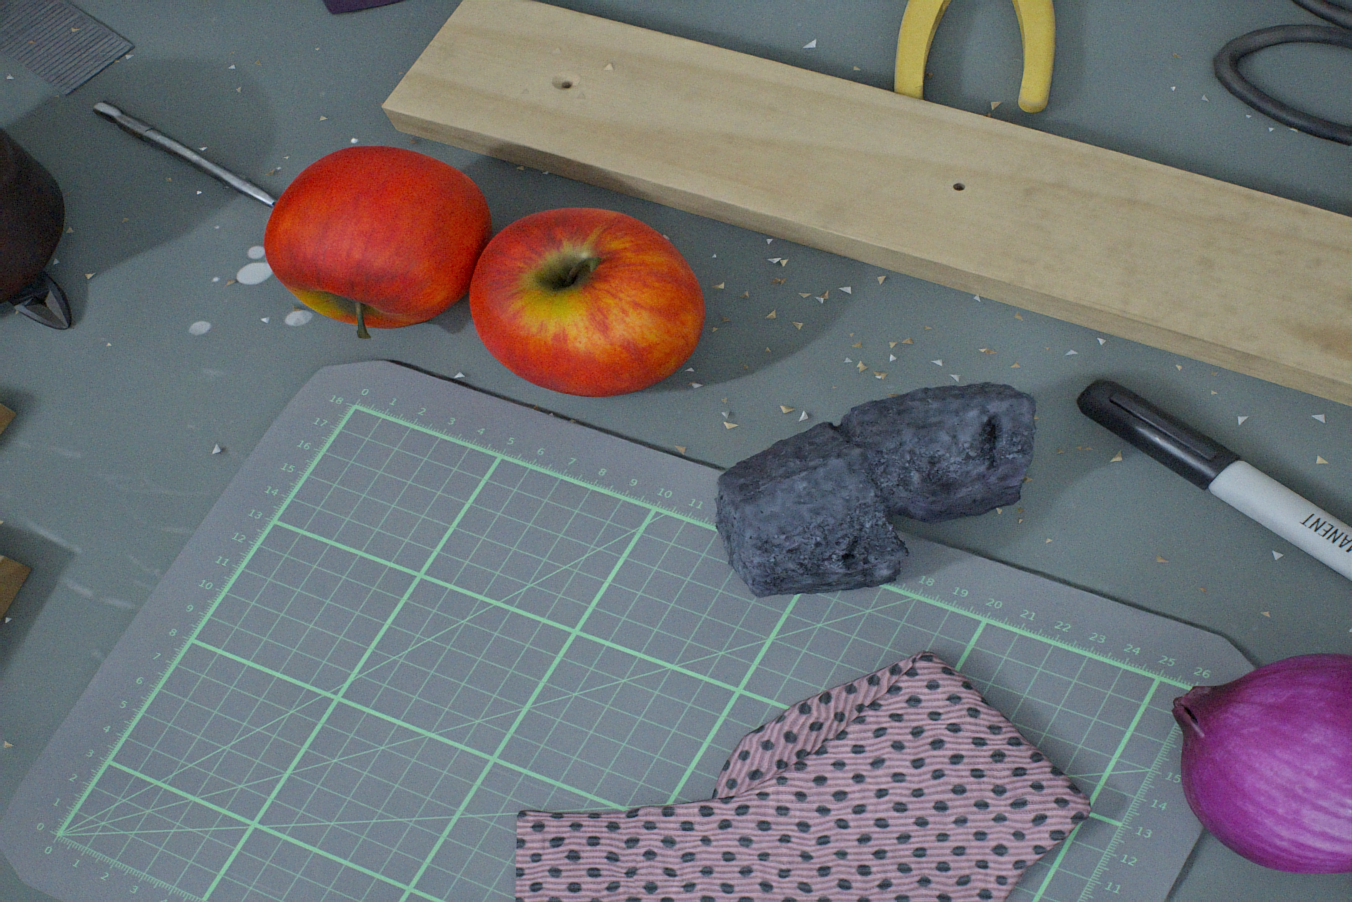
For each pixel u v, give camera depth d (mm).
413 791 503
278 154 598
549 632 517
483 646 518
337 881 495
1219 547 507
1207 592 502
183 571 538
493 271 508
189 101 612
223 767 512
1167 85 569
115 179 602
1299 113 552
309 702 517
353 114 601
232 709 519
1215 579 503
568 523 530
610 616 517
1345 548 488
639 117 565
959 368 538
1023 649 499
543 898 482
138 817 509
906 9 579
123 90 618
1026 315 543
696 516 526
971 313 545
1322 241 521
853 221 541
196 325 575
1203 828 476
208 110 609
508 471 539
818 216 543
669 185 554
